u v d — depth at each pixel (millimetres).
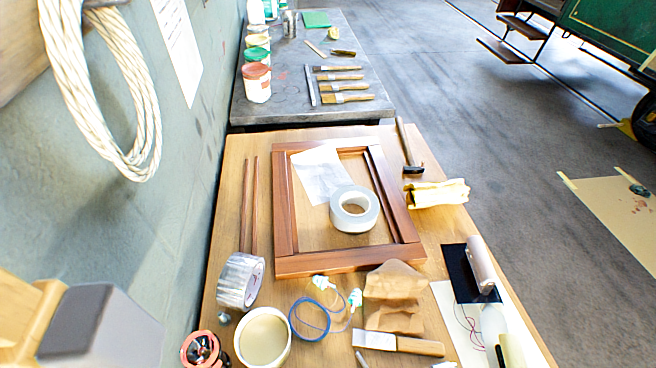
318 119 1121
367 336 559
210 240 770
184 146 631
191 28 737
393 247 672
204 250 712
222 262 669
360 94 1174
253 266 550
